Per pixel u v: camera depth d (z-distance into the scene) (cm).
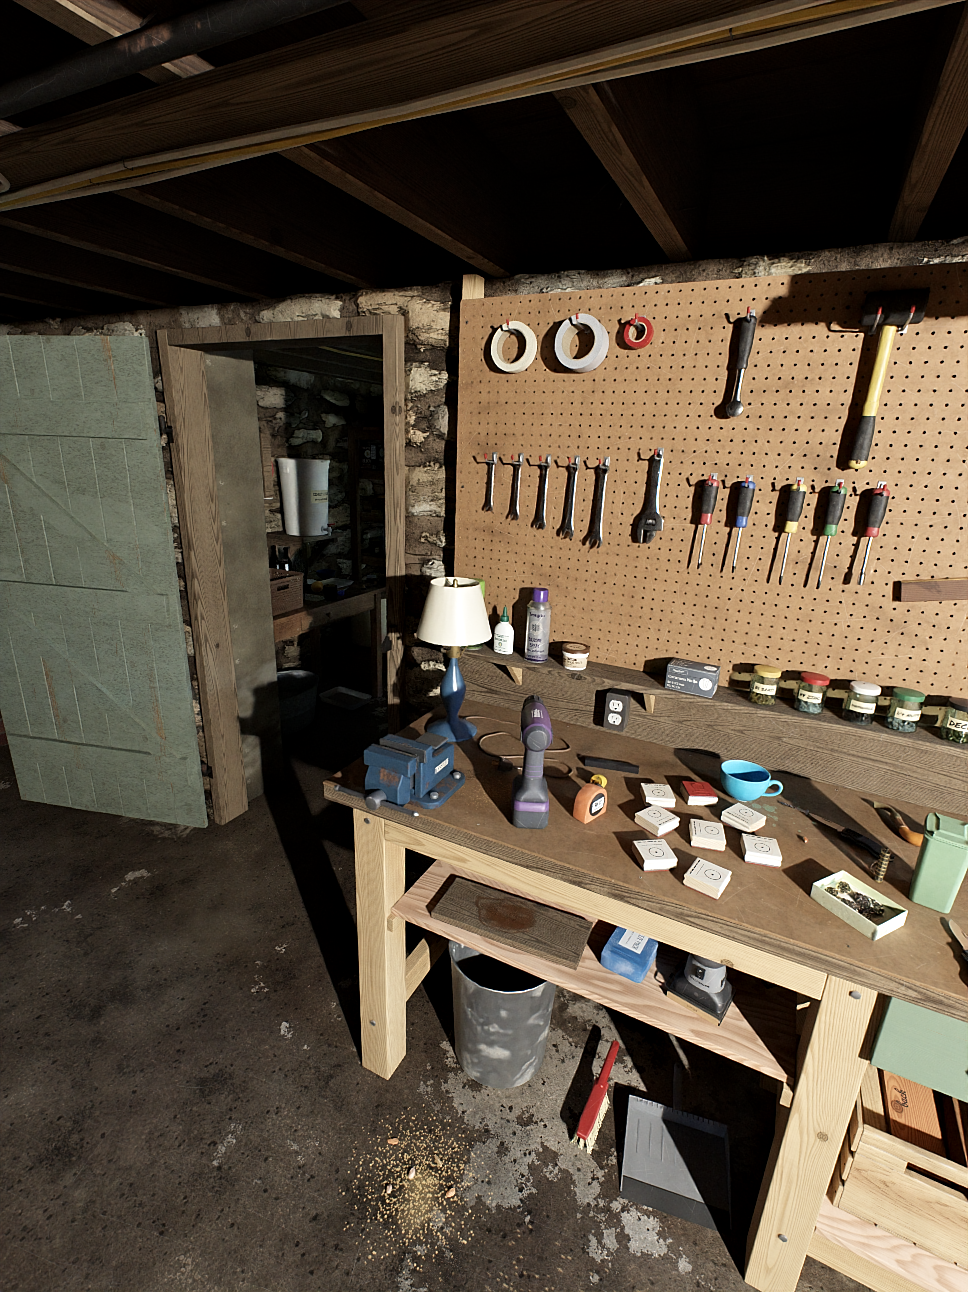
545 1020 163.4
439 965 204.6
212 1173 144.4
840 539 132.9
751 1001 128.7
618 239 152.6
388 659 205.1
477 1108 160.8
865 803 140.3
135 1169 144.6
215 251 172.5
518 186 152.5
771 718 139.7
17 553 243.4
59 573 242.5
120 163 92.7
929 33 98.7
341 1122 156.3
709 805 136.7
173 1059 170.4
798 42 102.0
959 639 128.1
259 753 293.2
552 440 155.6
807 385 128.2
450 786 137.7
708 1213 140.0
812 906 107.3
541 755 121.3
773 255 130.7
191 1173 144.3
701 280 137.7
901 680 134.9
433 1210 139.1
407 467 186.3
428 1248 132.4
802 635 141.4
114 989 191.2
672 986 130.2
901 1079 134.5
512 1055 161.0
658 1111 159.6
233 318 200.1
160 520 226.9
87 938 210.0
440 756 137.2
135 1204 138.1
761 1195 127.0
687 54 61.6
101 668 252.8
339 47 65.0
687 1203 141.7
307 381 399.2
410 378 175.2
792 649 143.2
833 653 139.5
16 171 98.9
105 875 240.2
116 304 231.5
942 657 130.3
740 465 144.6
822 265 127.6
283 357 360.2
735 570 144.2
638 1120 159.0
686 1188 144.7
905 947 99.1
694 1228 137.6
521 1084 166.8
